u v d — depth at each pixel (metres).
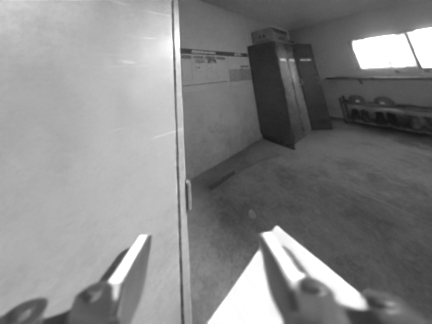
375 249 0.727
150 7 0.315
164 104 0.285
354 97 2.362
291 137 1.665
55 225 0.173
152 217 0.232
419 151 1.522
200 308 0.570
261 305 0.231
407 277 0.627
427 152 1.498
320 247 0.746
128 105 0.248
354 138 1.861
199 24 1.762
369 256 0.702
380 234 0.791
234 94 1.852
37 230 0.165
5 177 0.160
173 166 0.269
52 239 0.169
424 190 1.052
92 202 0.196
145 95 0.268
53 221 0.173
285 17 2.607
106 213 0.201
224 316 0.222
